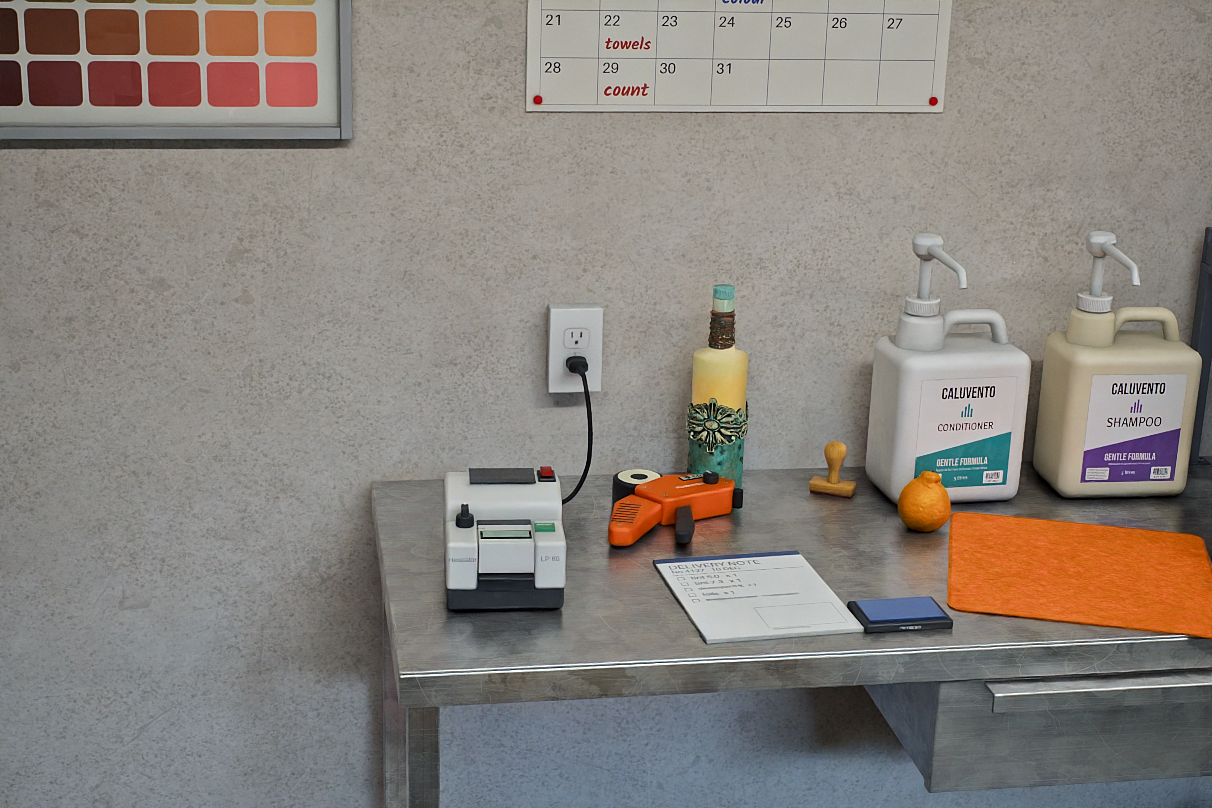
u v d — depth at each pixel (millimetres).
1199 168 2708
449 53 2478
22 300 2484
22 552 2591
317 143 2486
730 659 2134
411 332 2587
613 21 2498
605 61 2513
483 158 2529
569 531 2474
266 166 2484
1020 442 2593
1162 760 2281
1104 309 2592
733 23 2526
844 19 2550
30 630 2628
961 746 2226
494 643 2145
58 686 2661
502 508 2255
